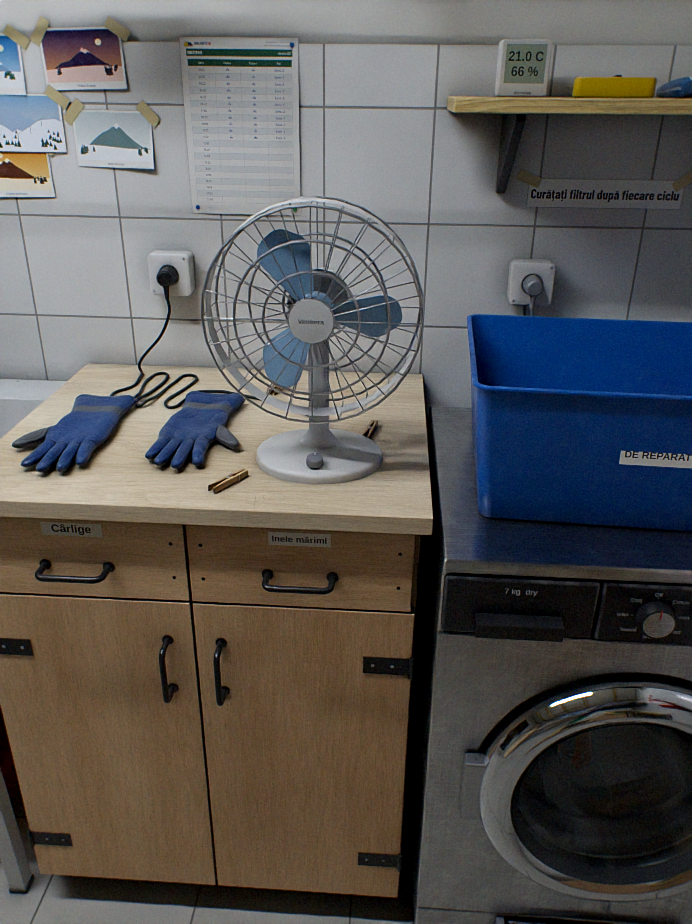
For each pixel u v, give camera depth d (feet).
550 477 3.583
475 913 4.459
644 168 4.556
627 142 4.501
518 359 4.520
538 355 4.498
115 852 4.629
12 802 5.546
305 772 4.238
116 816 4.492
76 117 4.640
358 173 4.672
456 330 5.053
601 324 4.397
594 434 3.440
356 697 3.980
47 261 5.037
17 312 5.203
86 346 5.275
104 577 3.638
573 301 4.920
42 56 4.506
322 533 3.564
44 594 3.846
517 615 3.507
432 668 3.846
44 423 4.355
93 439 3.992
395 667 3.871
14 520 3.646
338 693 3.977
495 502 3.692
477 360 4.544
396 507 3.519
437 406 5.293
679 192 4.597
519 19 4.288
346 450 3.877
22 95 4.603
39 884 4.983
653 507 3.600
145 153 4.689
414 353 3.379
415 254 4.858
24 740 4.273
